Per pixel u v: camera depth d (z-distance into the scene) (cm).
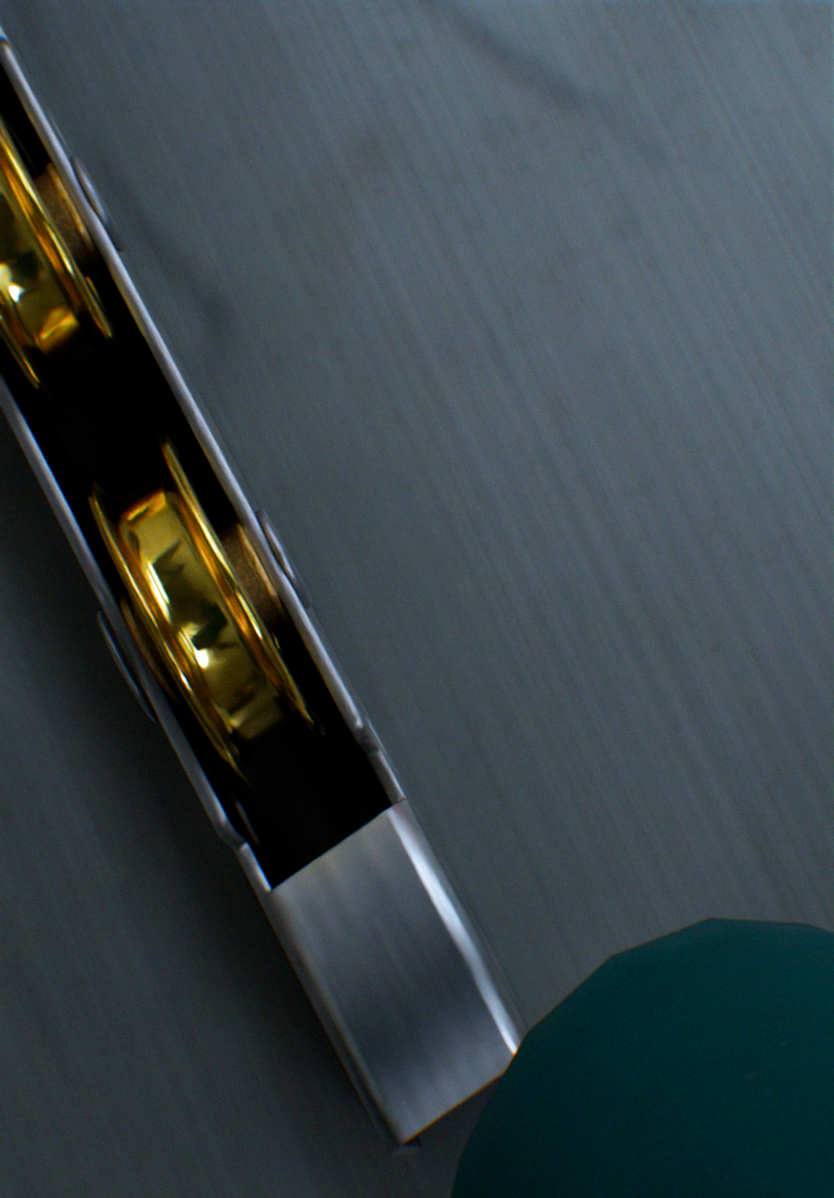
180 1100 25.7
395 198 27.1
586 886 25.7
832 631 25.9
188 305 27.2
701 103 26.9
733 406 26.4
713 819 25.7
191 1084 25.8
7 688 26.7
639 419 26.4
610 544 26.2
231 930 26.0
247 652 23.1
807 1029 10.2
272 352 27.0
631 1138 10.1
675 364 26.5
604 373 26.6
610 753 25.9
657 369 26.5
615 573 26.2
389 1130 23.3
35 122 24.8
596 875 25.7
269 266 27.1
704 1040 10.3
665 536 26.2
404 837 23.7
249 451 26.8
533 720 26.0
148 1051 25.9
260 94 27.5
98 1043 25.9
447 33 27.4
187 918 26.0
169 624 22.9
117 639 23.8
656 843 25.7
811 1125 9.6
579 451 26.4
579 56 27.2
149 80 27.7
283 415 26.8
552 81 27.2
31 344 24.1
